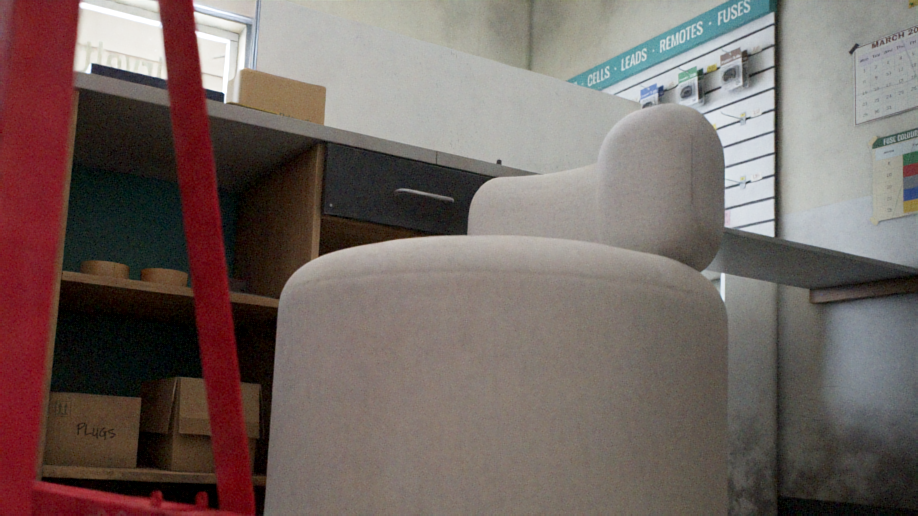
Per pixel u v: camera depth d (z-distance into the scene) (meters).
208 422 1.896
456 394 1.231
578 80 4.603
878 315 3.102
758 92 3.621
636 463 1.222
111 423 1.867
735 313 3.362
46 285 0.563
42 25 0.568
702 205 1.372
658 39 4.120
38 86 0.565
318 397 1.366
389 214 2.021
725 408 1.383
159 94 1.824
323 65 2.753
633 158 1.434
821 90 3.394
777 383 3.424
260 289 2.221
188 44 0.748
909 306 3.010
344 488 1.300
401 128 2.852
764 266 2.981
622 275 1.249
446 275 1.260
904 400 2.992
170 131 1.982
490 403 1.218
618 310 1.237
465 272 1.252
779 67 3.574
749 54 3.684
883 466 3.032
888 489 3.009
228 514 0.825
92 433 1.847
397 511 1.243
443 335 1.249
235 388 0.810
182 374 2.347
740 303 3.377
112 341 2.278
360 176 1.998
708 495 1.300
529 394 1.212
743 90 3.686
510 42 5.043
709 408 1.316
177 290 1.827
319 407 1.361
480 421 1.217
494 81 3.024
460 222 2.099
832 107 3.345
